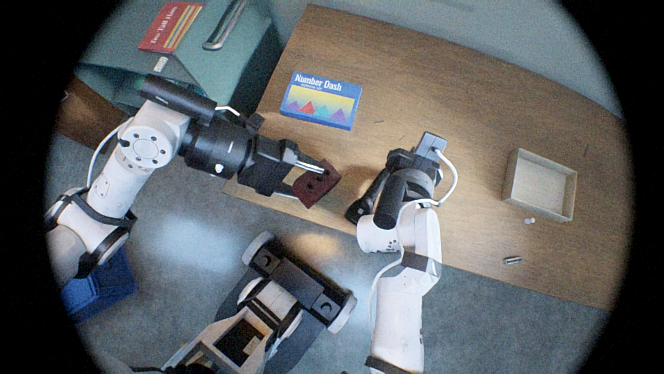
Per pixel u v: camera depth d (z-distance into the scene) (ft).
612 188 2.295
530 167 2.311
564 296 2.090
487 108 2.433
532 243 2.183
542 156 2.345
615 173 2.328
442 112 2.415
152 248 4.566
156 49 2.198
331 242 4.628
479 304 4.437
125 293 4.182
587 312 4.384
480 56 2.554
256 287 2.522
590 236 2.197
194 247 4.583
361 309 4.413
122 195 1.241
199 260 4.540
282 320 2.403
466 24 2.337
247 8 2.297
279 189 1.564
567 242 2.186
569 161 2.341
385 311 1.122
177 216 4.688
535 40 2.188
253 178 1.397
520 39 2.253
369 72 2.490
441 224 2.210
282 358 3.737
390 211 1.176
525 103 2.455
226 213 4.710
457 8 2.207
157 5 2.366
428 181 1.506
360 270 4.540
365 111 2.407
